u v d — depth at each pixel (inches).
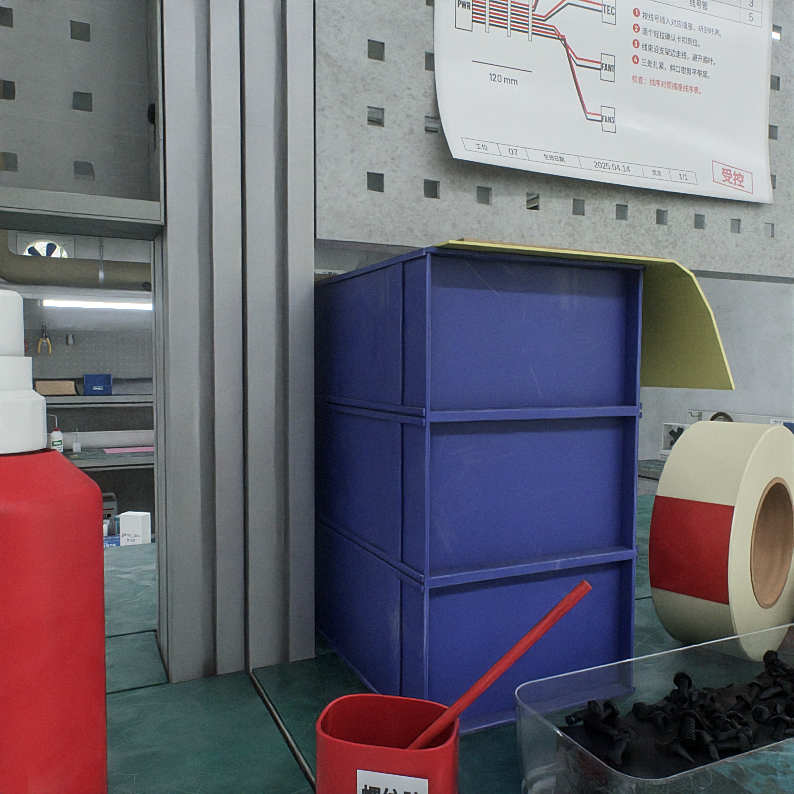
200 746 12.53
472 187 17.53
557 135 18.31
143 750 12.40
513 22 17.72
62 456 8.46
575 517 14.16
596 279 14.05
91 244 256.97
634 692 14.68
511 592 13.60
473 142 16.93
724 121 20.99
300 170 15.67
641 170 19.41
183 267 14.73
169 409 14.83
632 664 14.55
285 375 16.22
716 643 15.66
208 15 15.08
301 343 15.90
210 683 14.99
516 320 13.30
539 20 18.03
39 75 15.17
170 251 14.61
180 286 14.73
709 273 21.70
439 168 17.12
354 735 10.64
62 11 15.29
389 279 13.30
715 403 161.80
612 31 19.03
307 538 16.22
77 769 8.20
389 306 13.32
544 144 18.03
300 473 16.06
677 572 15.30
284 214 16.01
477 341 12.97
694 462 15.75
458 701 9.59
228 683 14.99
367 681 14.76
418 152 16.86
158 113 14.40
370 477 14.51
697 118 20.53
